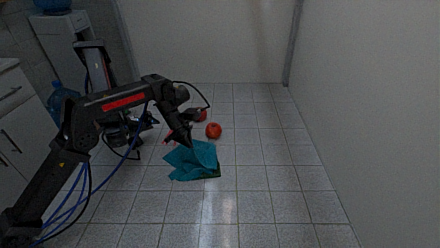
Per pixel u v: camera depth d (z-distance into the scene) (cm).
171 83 66.2
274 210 66.6
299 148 88.2
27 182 125.1
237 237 60.2
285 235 60.6
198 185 74.0
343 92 68.1
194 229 62.0
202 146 87.2
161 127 99.4
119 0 106.7
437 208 37.6
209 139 92.7
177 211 66.5
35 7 183.2
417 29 41.6
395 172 47.0
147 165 81.2
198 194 71.2
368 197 56.0
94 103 50.6
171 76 132.1
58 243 59.1
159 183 74.7
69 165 51.9
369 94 55.6
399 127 45.9
